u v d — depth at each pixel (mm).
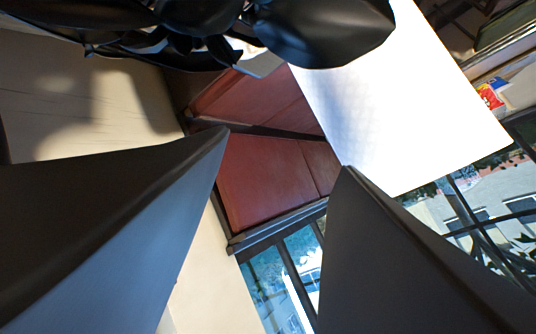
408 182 205
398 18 219
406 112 205
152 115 1010
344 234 62
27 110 694
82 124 780
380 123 213
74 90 812
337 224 66
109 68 957
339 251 62
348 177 68
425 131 200
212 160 56
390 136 209
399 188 210
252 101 1143
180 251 54
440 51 219
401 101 206
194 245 879
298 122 1665
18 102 691
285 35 61
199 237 909
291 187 1419
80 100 811
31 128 679
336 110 237
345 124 233
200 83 1040
